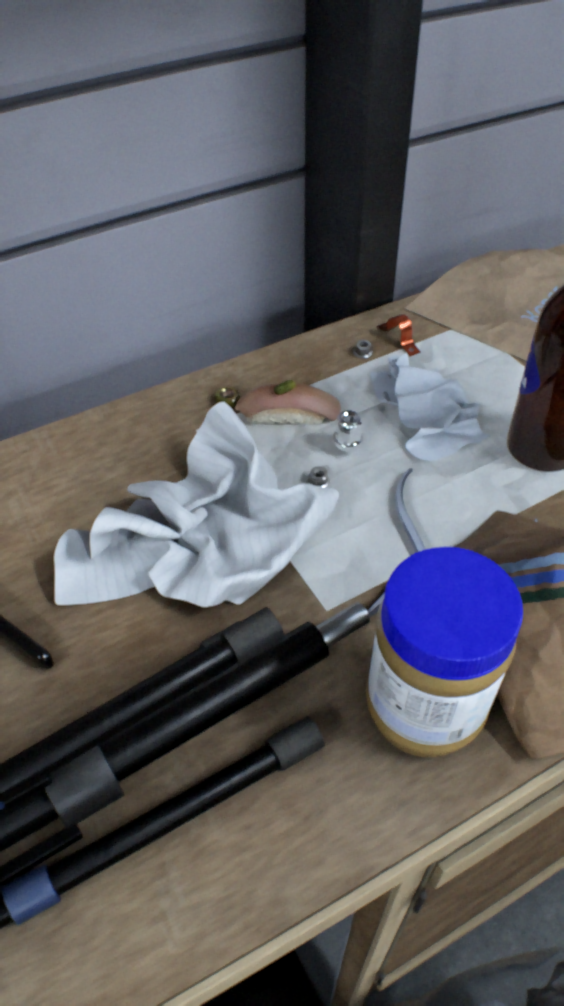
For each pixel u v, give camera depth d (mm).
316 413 645
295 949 1183
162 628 527
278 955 410
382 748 468
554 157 894
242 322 831
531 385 569
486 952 1255
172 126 646
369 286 747
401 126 639
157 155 657
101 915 407
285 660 461
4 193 614
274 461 629
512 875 730
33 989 383
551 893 1314
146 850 430
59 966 390
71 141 612
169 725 435
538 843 657
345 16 586
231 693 448
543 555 458
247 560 547
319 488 565
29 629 527
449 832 434
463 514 589
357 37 583
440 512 591
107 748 426
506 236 946
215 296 790
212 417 594
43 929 402
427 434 630
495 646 375
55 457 636
